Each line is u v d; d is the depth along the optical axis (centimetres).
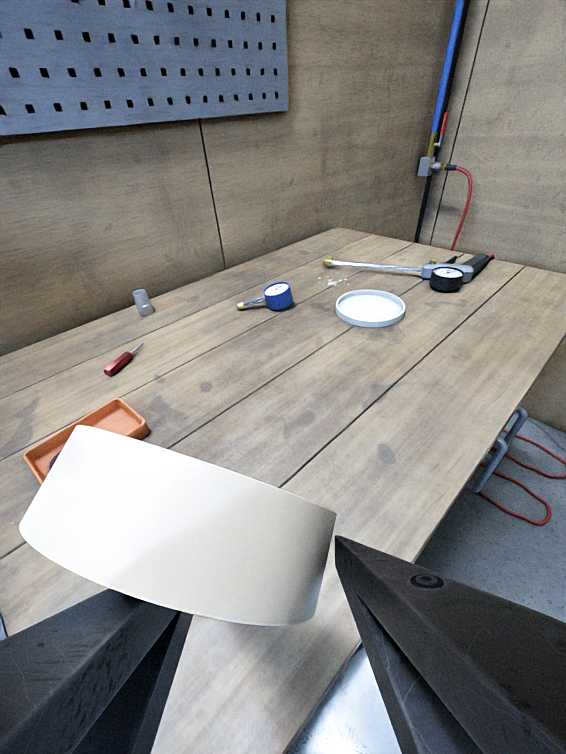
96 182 56.6
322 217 99.7
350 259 81.3
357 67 84.0
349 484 33.6
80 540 6.2
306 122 80.7
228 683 22.5
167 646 6.9
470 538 113.0
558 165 105.6
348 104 87.3
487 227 128.2
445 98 116.0
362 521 30.6
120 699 6.1
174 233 70.1
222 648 24.0
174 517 6.3
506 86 105.4
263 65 65.9
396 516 30.7
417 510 31.1
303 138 82.2
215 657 23.6
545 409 145.9
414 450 36.3
